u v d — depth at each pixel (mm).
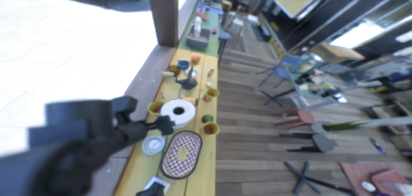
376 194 799
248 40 3521
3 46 1493
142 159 459
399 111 3202
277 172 1406
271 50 3503
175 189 430
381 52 2620
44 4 2179
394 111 3128
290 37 2951
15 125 1072
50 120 118
